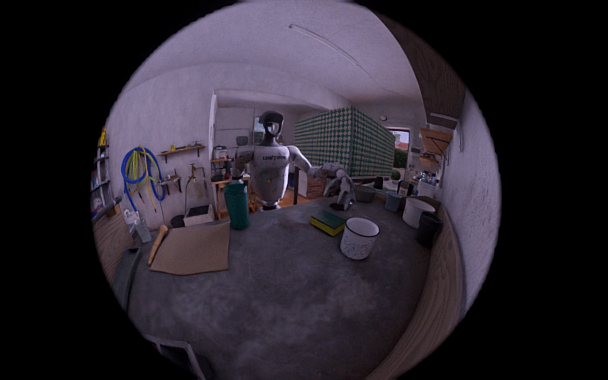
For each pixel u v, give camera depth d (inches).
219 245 11.23
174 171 51.79
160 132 37.25
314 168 26.62
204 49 18.16
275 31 19.91
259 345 3.46
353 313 5.47
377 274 8.34
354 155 40.59
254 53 36.84
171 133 42.62
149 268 5.10
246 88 56.72
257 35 21.12
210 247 10.70
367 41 17.83
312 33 21.03
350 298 6.68
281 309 6.12
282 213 19.23
